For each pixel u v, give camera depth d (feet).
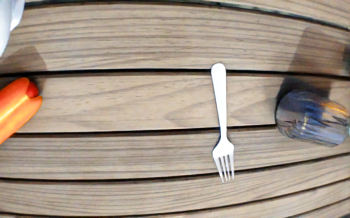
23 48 0.812
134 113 1.018
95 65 0.902
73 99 0.942
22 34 0.790
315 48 1.049
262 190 1.393
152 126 1.058
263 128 1.193
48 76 0.889
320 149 1.353
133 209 1.259
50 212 1.176
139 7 0.845
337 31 1.033
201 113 1.078
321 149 1.355
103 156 1.082
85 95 0.946
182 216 1.348
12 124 0.828
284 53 1.029
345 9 0.986
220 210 1.391
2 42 0.286
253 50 0.997
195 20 0.903
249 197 1.395
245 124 1.147
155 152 1.123
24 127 0.943
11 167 1.016
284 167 1.349
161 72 0.979
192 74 1.001
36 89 0.843
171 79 0.989
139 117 1.029
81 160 1.070
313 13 0.970
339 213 1.836
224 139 1.140
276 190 1.425
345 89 1.201
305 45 1.032
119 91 0.968
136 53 0.914
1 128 0.817
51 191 1.115
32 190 1.093
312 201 1.598
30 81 0.842
